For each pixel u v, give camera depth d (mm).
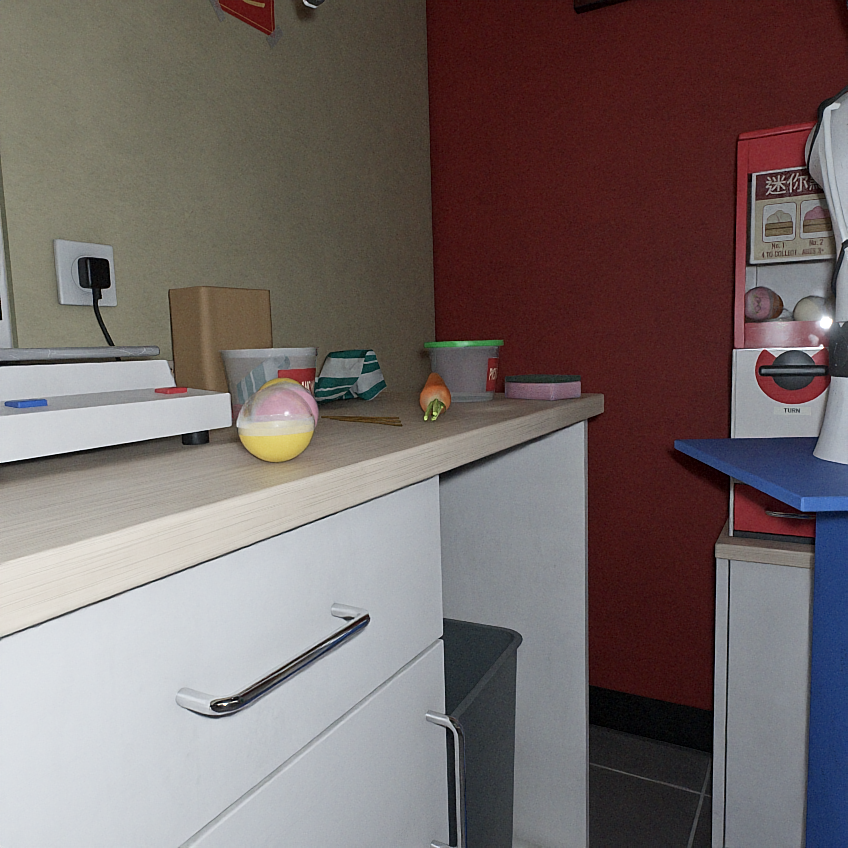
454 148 1730
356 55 1474
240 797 435
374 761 568
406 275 1677
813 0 1332
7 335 724
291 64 1296
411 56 1668
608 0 1489
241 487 419
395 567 588
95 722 344
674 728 1616
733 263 1450
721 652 1122
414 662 623
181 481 444
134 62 1002
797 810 1092
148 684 371
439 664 663
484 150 1692
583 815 1127
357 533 537
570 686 1113
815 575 779
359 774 549
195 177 1106
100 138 959
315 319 1379
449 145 1735
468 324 1764
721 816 1151
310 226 1357
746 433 1090
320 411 902
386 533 574
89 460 544
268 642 452
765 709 1098
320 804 506
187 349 983
